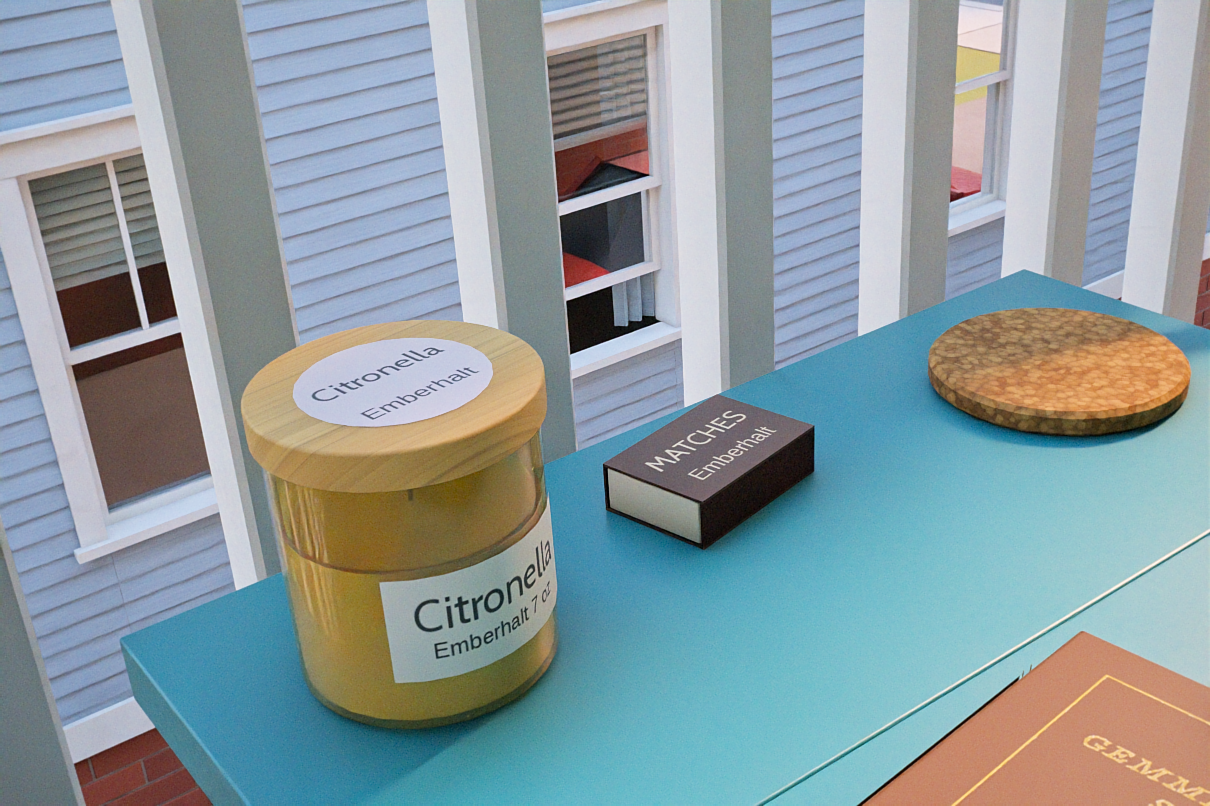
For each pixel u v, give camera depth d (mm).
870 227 738
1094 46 758
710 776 373
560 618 438
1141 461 498
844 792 364
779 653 416
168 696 417
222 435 541
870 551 460
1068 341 562
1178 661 402
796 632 424
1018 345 562
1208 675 395
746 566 457
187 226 498
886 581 445
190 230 499
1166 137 850
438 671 385
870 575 448
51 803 541
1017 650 412
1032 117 776
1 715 516
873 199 730
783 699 398
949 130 713
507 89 553
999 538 462
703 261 662
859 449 518
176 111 480
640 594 447
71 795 544
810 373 574
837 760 375
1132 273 900
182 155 486
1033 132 779
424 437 358
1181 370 534
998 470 499
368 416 369
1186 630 414
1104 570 442
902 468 504
